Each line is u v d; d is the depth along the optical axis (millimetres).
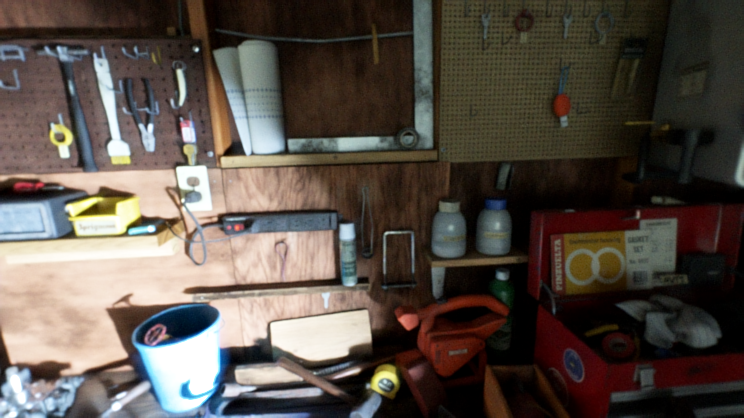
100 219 773
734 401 657
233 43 898
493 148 931
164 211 888
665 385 619
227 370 970
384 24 920
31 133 819
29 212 747
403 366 836
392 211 943
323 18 903
